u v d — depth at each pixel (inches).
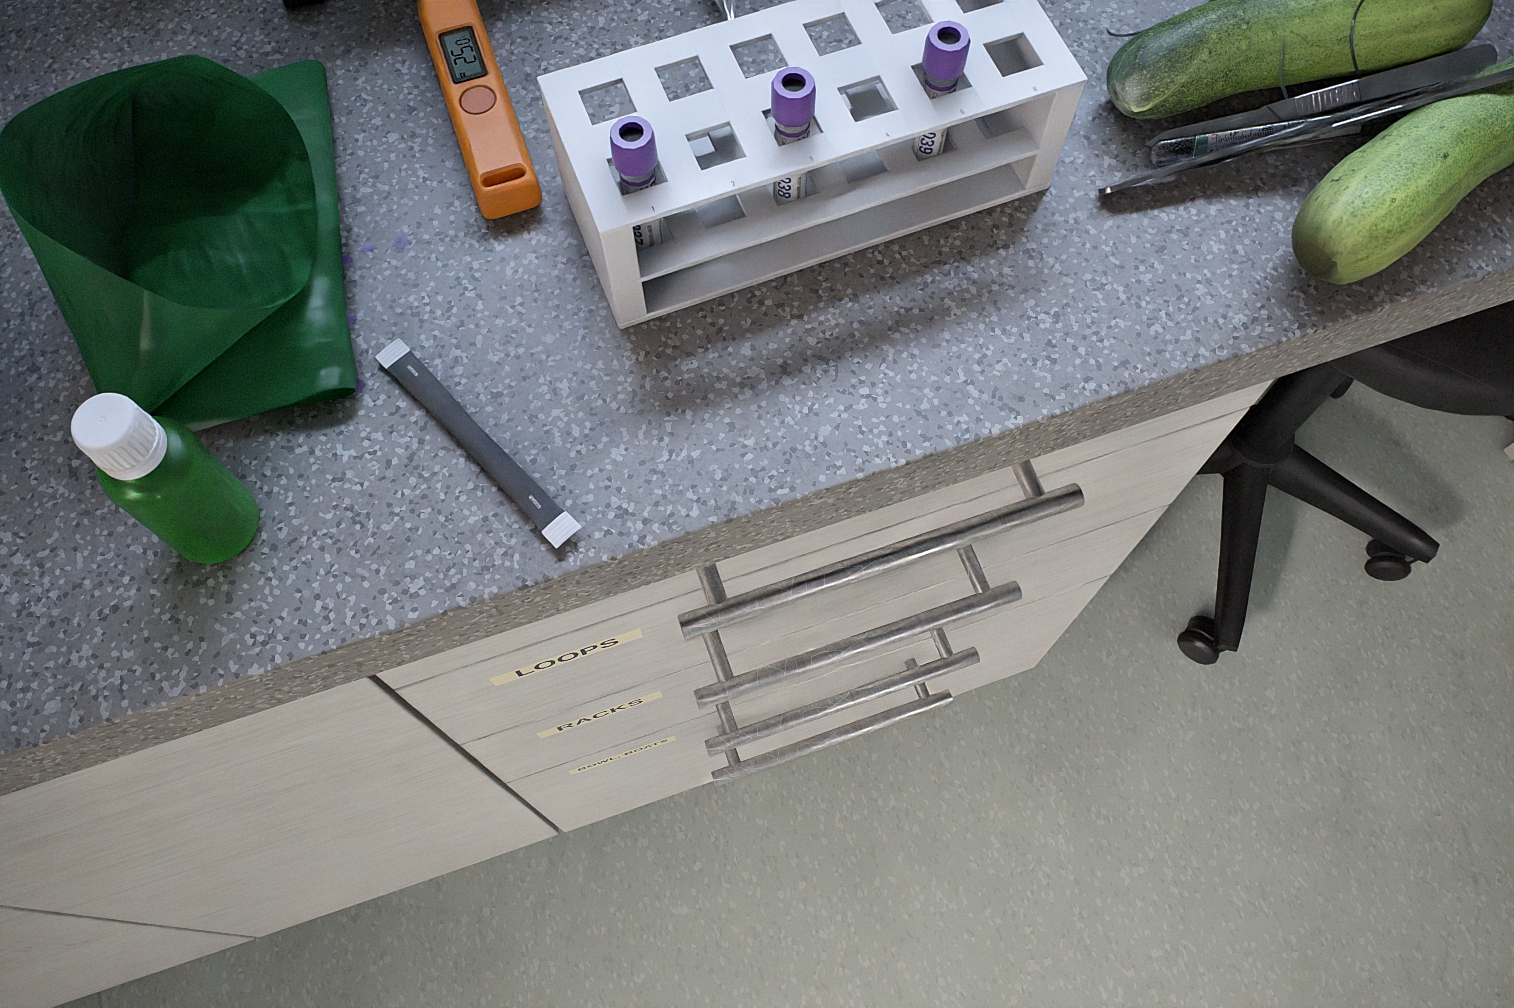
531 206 19.11
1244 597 50.18
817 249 18.73
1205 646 51.31
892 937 48.53
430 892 49.25
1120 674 52.79
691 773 42.23
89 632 16.48
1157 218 19.14
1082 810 50.49
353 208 19.26
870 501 18.38
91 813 24.07
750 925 48.73
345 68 20.41
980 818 50.38
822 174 18.02
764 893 49.23
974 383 17.97
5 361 18.18
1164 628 53.61
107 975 39.95
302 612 16.59
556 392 17.93
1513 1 21.03
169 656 16.34
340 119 19.97
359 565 16.86
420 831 35.90
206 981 47.86
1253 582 54.45
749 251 18.71
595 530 17.06
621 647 26.09
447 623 16.95
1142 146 19.71
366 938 48.53
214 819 27.42
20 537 17.04
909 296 18.57
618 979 47.93
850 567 21.35
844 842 50.02
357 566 16.85
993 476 24.26
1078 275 18.72
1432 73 19.21
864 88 18.67
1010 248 18.92
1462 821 50.20
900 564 21.51
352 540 17.01
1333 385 45.37
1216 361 18.12
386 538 17.02
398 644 17.03
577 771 35.63
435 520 17.13
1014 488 25.44
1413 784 50.83
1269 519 55.66
